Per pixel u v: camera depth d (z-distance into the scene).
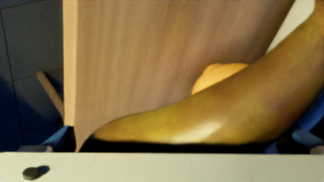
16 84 1.376
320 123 0.366
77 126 0.345
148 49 0.286
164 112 0.164
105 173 0.122
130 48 0.280
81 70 0.287
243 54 0.317
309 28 0.131
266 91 0.136
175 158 0.121
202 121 0.147
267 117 0.137
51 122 1.609
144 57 0.292
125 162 0.124
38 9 1.140
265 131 0.139
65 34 0.282
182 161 0.119
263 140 0.144
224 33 0.291
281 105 0.135
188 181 0.111
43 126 1.619
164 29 0.273
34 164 0.133
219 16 0.275
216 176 0.111
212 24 0.280
